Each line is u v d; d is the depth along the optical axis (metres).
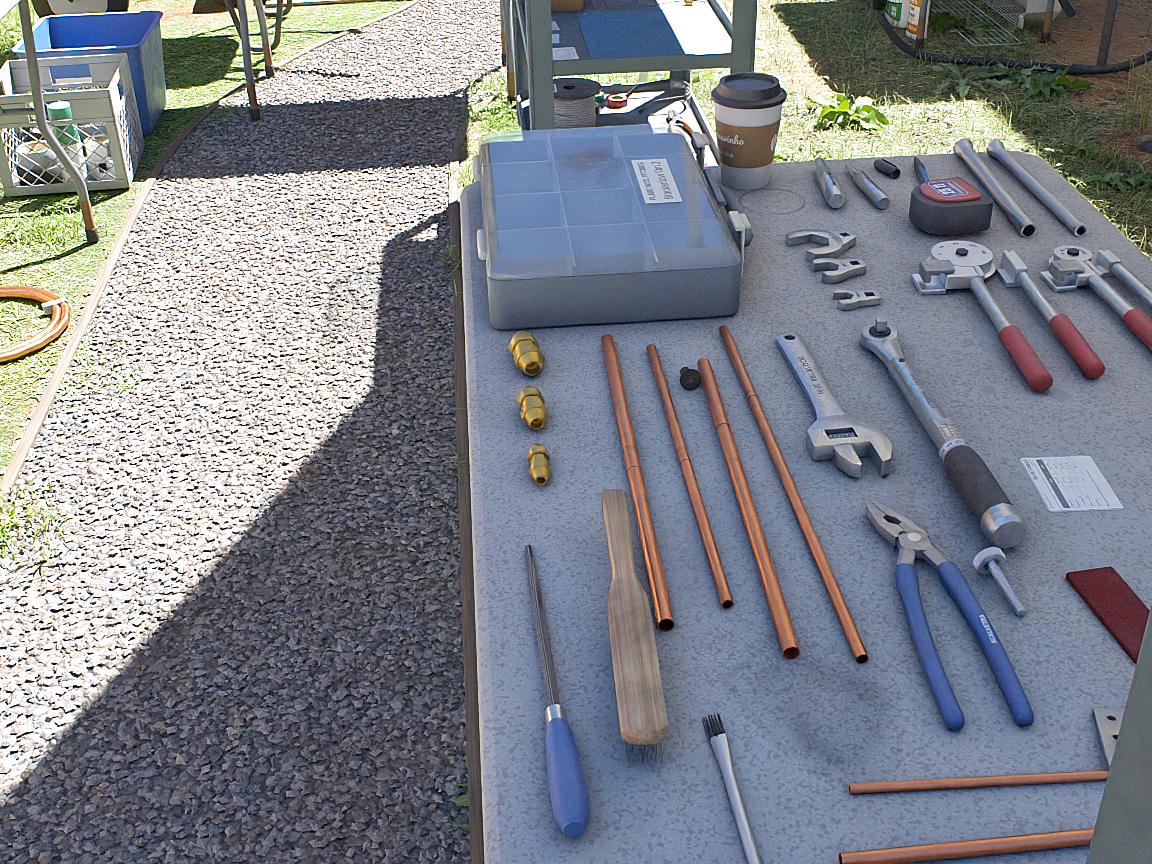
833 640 0.982
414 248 3.385
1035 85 4.254
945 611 1.006
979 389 1.276
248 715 1.988
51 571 2.295
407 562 2.291
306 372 2.854
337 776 1.886
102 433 2.676
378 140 4.048
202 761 1.911
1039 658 0.960
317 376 2.849
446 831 1.803
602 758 0.889
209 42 4.950
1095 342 1.348
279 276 3.266
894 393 1.274
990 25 4.790
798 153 3.794
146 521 2.420
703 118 3.466
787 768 0.878
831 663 0.961
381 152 3.962
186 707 2.009
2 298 3.190
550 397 1.282
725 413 1.231
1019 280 1.437
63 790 1.881
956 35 4.791
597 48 2.943
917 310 1.415
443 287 3.194
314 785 1.878
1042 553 1.062
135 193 3.732
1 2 2.632
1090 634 0.980
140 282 3.243
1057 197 1.659
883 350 1.310
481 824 1.799
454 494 2.461
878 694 0.933
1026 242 1.551
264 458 2.585
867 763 0.880
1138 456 1.174
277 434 2.658
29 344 2.944
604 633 0.994
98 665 2.098
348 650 2.108
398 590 2.237
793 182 1.720
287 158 3.939
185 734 1.967
